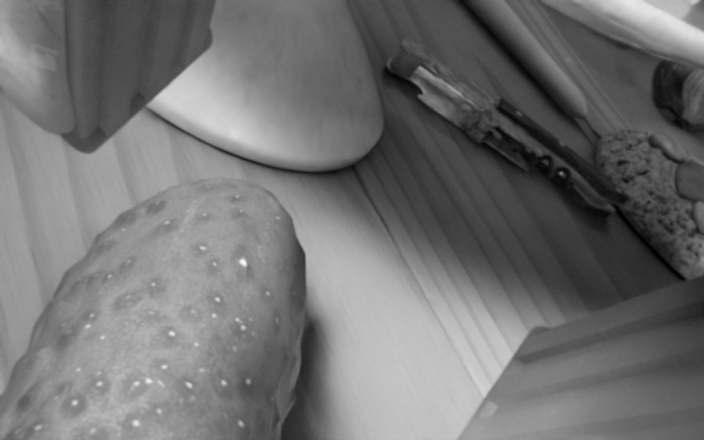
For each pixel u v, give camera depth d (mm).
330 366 226
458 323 272
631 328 60
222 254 157
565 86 450
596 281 345
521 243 332
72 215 211
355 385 226
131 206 225
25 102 65
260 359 148
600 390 58
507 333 284
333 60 285
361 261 265
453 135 363
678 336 53
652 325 58
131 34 58
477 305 285
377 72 363
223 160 260
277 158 268
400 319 256
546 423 59
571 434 56
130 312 142
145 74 68
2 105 223
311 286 243
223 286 152
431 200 315
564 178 386
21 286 189
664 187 410
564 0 156
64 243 203
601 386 58
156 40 63
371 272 264
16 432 126
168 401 128
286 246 175
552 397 63
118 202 223
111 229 175
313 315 235
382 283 263
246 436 134
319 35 280
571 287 330
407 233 291
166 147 249
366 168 305
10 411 133
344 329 239
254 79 264
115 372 130
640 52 630
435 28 437
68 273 170
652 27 161
